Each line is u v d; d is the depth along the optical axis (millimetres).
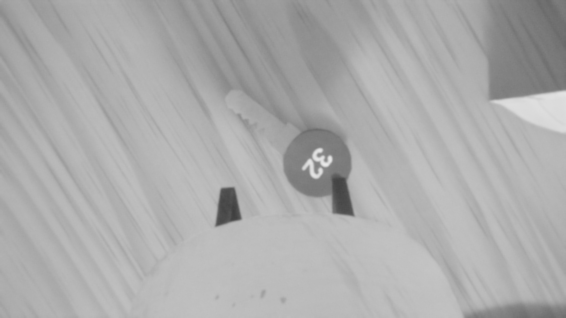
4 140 158
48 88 155
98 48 153
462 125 147
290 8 147
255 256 76
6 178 159
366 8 146
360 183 151
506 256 150
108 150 156
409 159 149
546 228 149
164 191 156
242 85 151
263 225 84
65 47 153
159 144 154
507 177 148
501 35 144
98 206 158
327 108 150
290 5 147
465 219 150
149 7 150
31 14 153
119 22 151
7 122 157
